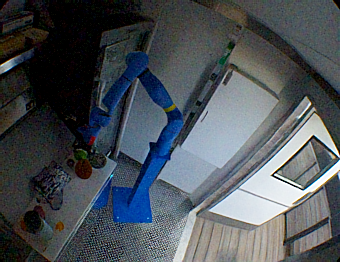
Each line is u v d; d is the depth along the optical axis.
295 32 0.391
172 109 1.055
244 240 2.066
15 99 0.709
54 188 0.745
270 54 1.067
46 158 0.885
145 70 0.880
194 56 1.331
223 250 1.888
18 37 0.502
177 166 2.028
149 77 0.895
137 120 1.899
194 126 1.496
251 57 1.134
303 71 0.995
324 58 0.351
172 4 1.076
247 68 1.193
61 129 1.024
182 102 1.609
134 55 0.763
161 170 2.232
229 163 1.703
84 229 1.055
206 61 1.324
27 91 0.782
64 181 0.800
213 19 1.064
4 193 0.607
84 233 1.109
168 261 1.619
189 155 1.872
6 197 0.609
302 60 0.981
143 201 2.023
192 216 2.111
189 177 2.076
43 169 0.819
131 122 1.943
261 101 1.180
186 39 1.267
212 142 1.531
